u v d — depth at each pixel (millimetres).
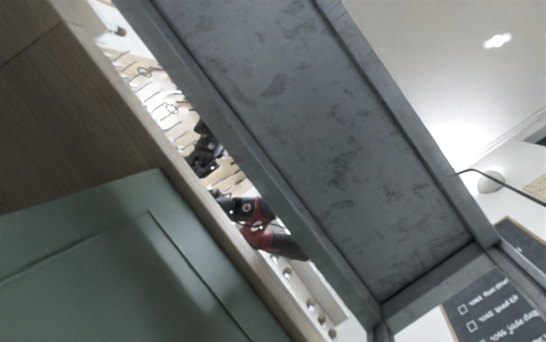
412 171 410
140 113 386
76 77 368
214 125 357
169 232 330
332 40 387
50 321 198
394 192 412
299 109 395
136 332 240
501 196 1535
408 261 425
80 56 365
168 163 383
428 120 2133
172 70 348
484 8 2056
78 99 371
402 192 413
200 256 350
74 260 231
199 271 333
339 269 382
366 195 412
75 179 382
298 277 1287
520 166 1684
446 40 2073
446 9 2049
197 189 398
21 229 213
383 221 417
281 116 396
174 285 297
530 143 1969
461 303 1070
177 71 348
